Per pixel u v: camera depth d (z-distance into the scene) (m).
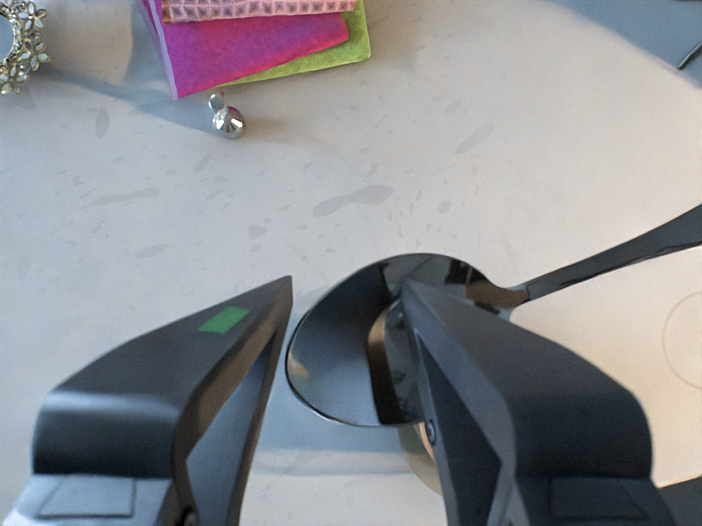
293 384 0.124
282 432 0.358
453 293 0.156
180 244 0.354
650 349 0.379
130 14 0.354
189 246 0.355
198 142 0.356
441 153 0.369
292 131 0.361
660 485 0.379
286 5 0.337
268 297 0.121
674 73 0.382
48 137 0.349
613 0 0.380
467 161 0.370
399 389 0.141
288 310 0.142
